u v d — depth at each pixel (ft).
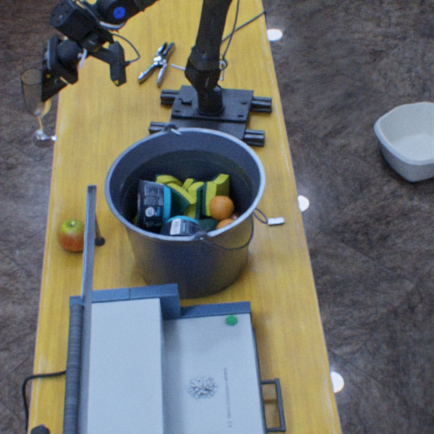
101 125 7.070
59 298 5.848
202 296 5.780
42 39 13.082
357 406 8.518
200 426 4.876
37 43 13.016
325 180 10.720
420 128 11.109
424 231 10.068
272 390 5.283
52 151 11.312
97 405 4.735
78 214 6.384
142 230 5.226
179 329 5.346
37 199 10.710
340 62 12.362
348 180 10.702
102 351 4.980
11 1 13.863
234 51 7.692
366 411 8.475
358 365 8.846
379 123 10.697
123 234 6.227
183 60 7.632
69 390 4.773
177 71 7.525
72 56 5.939
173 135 5.846
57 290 5.897
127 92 7.354
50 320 5.723
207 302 5.771
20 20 13.469
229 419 4.899
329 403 5.202
